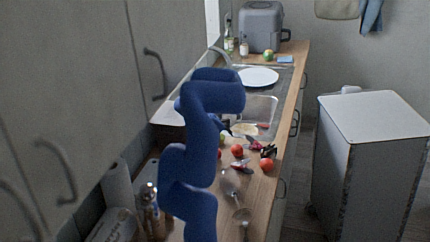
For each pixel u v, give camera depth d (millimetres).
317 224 2388
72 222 1171
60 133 612
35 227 515
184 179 927
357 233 2034
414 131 1730
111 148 767
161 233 1197
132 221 1188
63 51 598
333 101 2009
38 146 562
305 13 3022
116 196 1238
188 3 1091
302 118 3472
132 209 1307
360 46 3029
